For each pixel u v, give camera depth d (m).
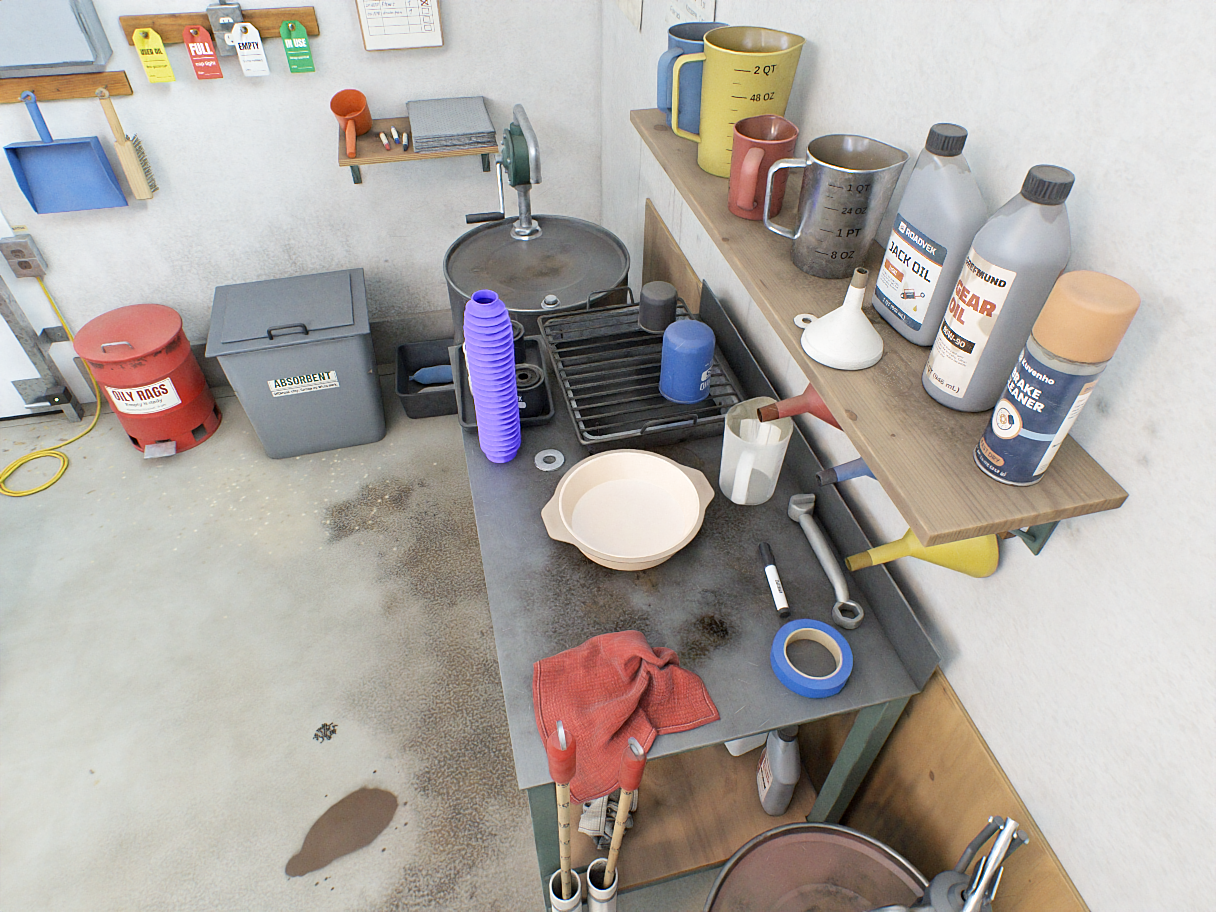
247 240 2.541
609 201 2.624
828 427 1.315
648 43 1.936
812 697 1.060
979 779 1.032
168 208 2.411
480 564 2.284
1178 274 0.649
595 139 2.597
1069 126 0.732
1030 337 0.668
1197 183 0.620
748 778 1.537
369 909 1.624
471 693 1.984
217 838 1.722
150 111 2.218
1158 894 0.776
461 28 2.269
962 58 0.858
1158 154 0.649
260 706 1.951
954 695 1.066
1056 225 0.674
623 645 1.055
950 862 1.138
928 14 0.901
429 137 2.177
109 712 1.934
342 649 2.072
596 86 2.479
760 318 1.525
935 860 1.180
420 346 2.871
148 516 2.402
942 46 0.886
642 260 2.327
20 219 2.328
